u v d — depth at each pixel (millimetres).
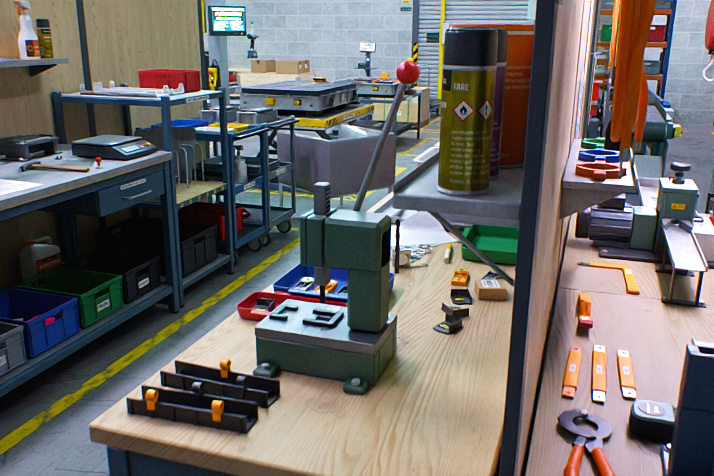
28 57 3461
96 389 3050
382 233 1233
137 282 3593
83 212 3212
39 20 3533
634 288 1788
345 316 1366
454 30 816
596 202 1443
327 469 1032
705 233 1980
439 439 1110
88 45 4074
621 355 1431
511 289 1751
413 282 1794
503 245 2093
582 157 1651
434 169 1021
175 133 4125
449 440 1107
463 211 848
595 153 1704
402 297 1694
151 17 4612
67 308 3123
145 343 3495
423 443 1099
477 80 820
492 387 1272
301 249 1278
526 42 978
